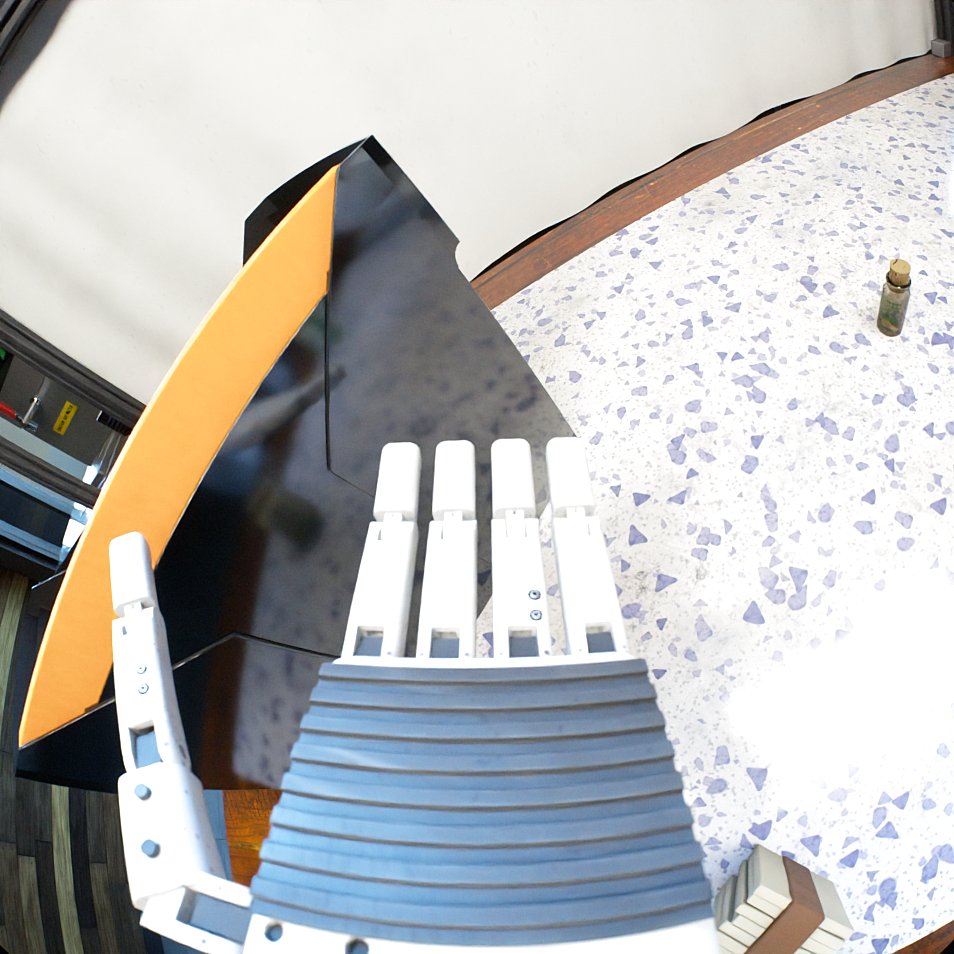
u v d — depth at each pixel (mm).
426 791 65
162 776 68
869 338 242
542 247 499
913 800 121
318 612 222
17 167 252
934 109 249
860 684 171
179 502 161
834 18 273
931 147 244
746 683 210
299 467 191
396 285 192
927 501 185
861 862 121
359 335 188
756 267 322
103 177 310
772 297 303
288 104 328
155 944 1098
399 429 220
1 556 1554
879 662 170
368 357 195
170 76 264
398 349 204
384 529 142
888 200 263
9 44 143
